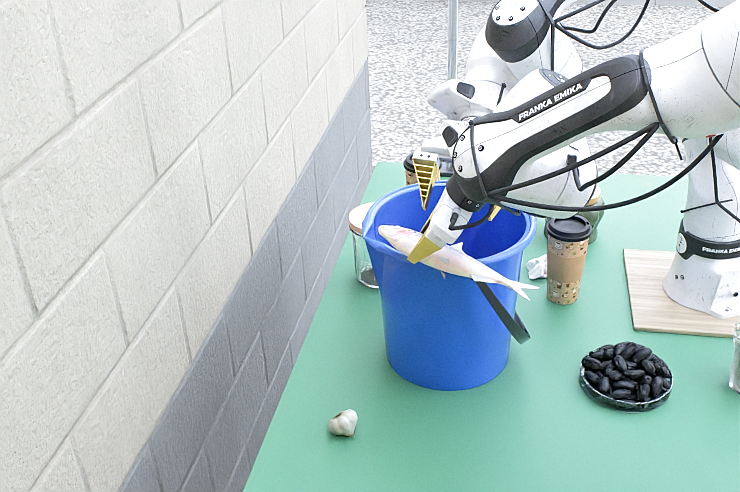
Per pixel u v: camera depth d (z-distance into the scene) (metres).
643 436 1.260
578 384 1.367
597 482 1.185
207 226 1.658
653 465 1.208
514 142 0.885
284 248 2.218
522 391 1.358
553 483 1.187
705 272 1.484
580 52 5.003
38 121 1.054
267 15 1.942
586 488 1.176
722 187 1.423
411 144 3.930
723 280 1.478
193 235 1.589
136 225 1.348
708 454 1.222
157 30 1.375
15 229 1.020
